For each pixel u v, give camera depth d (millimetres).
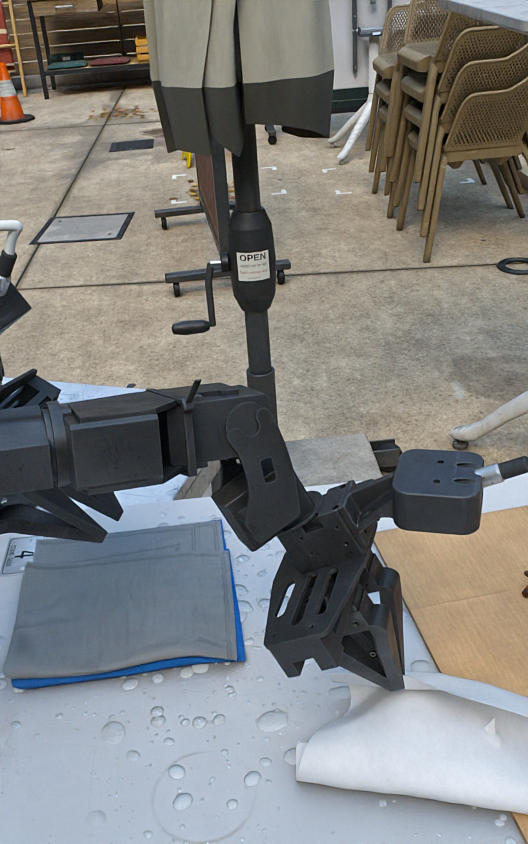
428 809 532
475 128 3237
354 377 2655
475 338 2841
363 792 546
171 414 450
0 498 552
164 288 3443
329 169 4945
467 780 519
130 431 421
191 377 2731
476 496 443
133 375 2772
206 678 639
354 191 4504
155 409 426
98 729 604
